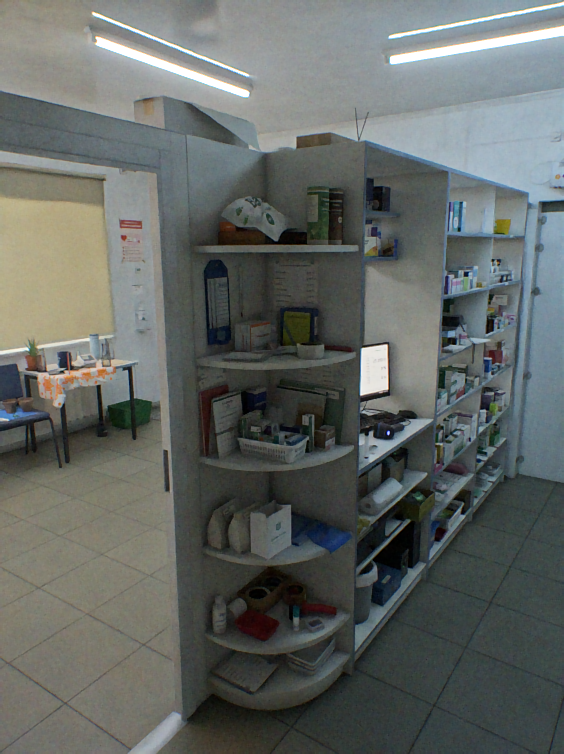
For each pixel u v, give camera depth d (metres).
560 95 3.825
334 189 1.964
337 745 2.077
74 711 2.239
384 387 2.953
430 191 2.690
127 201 5.837
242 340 2.091
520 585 3.041
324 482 2.305
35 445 5.058
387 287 2.899
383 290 2.914
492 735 2.121
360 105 4.174
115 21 2.644
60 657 2.529
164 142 1.767
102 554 3.365
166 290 1.836
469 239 3.412
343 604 2.363
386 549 2.921
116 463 4.789
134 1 2.434
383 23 2.677
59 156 1.478
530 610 2.835
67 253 5.329
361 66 3.292
